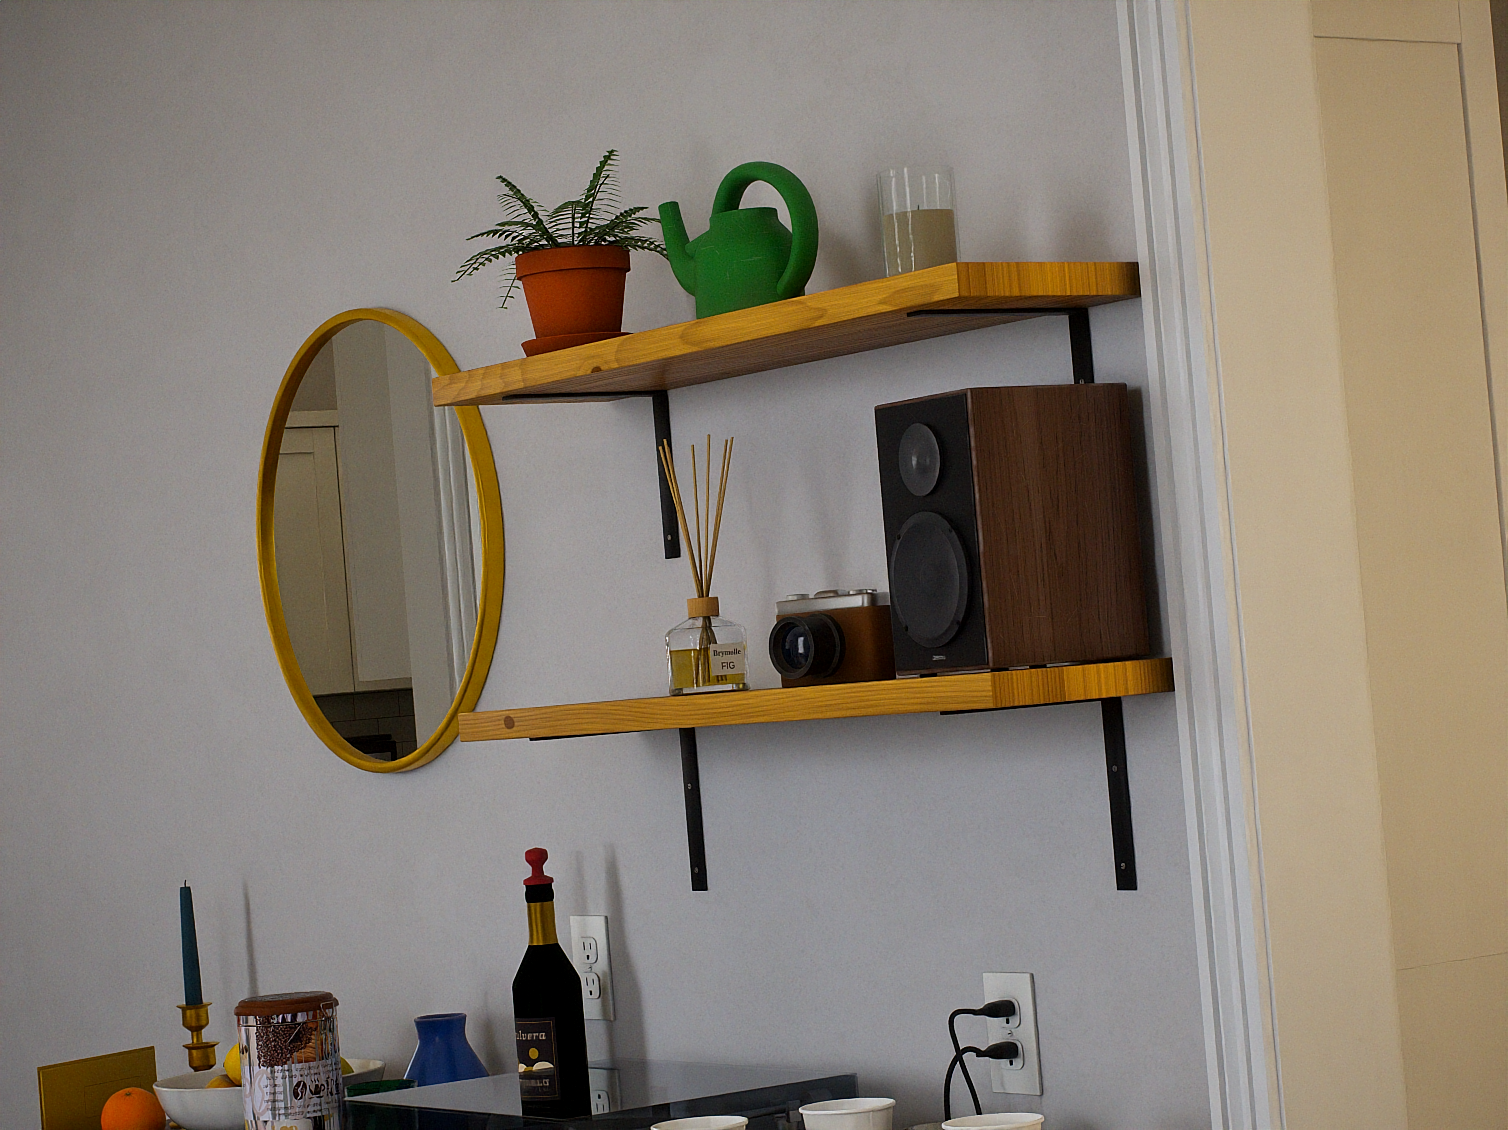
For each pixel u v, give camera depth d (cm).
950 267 316.8
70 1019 518.7
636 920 401.0
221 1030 481.5
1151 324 325.5
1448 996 351.8
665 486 391.7
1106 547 325.8
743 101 377.8
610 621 402.3
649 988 399.6
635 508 397.3
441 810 433.4
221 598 475.7
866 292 326.5
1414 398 355.0
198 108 474.4
